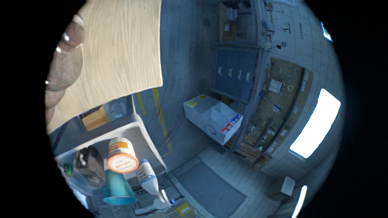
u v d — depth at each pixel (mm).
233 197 1283
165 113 1275
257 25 630
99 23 62
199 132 2135
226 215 847
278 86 1139
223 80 1390
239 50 991
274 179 1336
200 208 1105
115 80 176
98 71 129
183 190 1550
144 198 1142
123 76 189
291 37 564
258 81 931
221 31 1093
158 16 165
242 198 1192
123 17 103
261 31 634
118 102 644
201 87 1566
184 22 850
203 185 1698
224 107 1372
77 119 381
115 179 189
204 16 955
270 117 1413
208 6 877
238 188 1481
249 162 2038
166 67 1013
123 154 188
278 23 607
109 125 197
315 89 509
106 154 209
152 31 183
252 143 1902
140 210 634
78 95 96
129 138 277
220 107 1444
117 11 77
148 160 382
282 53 855
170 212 926
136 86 227
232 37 1074
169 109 1297
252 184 1474
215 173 1991
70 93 69
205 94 1715
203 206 1153
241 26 1207
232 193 1394
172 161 1896
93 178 76
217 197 1358
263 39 756
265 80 1316
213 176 1923
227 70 1266
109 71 154
